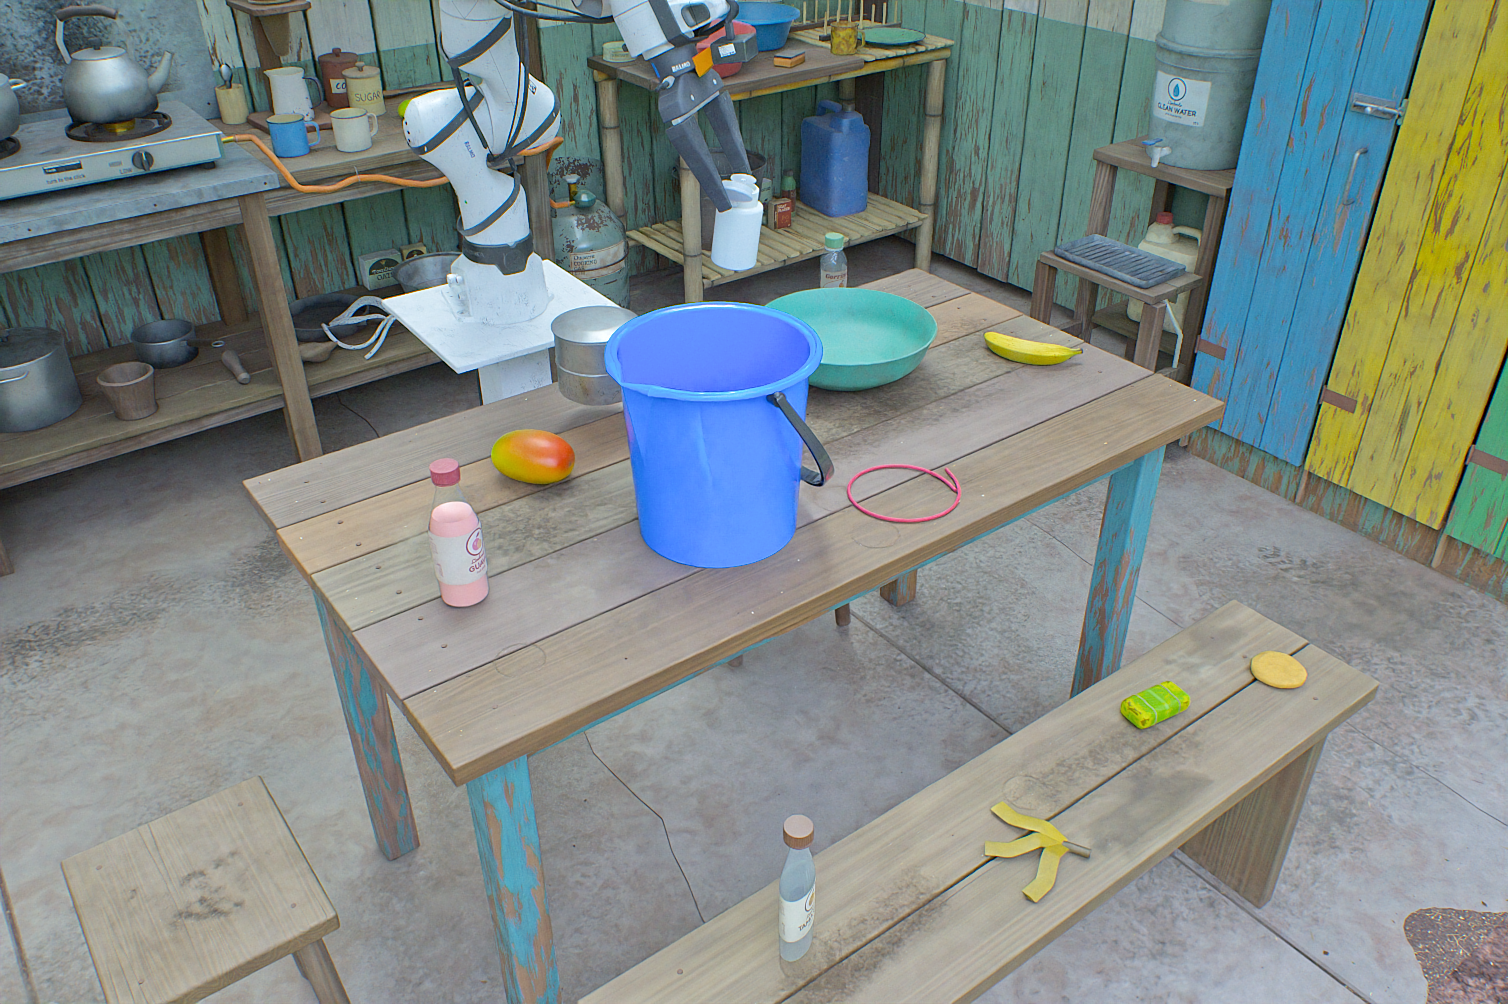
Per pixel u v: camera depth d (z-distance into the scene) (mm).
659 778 2265
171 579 2801
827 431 1868
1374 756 2302
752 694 2459
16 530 2975
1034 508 1876
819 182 4140
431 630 1466
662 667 1405
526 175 3181
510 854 1473
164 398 2981
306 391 3069
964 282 4253
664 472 1501
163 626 2655
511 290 2096
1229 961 1924
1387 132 2523
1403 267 2589
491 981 1901
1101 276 3109
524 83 1852
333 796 2231
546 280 2280
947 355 2092
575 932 1978
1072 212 3790
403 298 2213
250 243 2825
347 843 2137
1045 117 3752
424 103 1917
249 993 1885
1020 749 1710
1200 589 2747
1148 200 3550
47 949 1955
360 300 3369
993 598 2723
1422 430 2675
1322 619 2652
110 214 2590
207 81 3105
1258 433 3018
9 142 2693
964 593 2739
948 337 2153
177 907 1502
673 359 1638
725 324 1629
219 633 2634
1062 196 3812
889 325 2106
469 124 1931
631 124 3917
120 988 1406
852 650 2574
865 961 1418
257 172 2770
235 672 2525
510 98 1926
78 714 2420
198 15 3028
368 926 1990
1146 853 1552
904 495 1714
